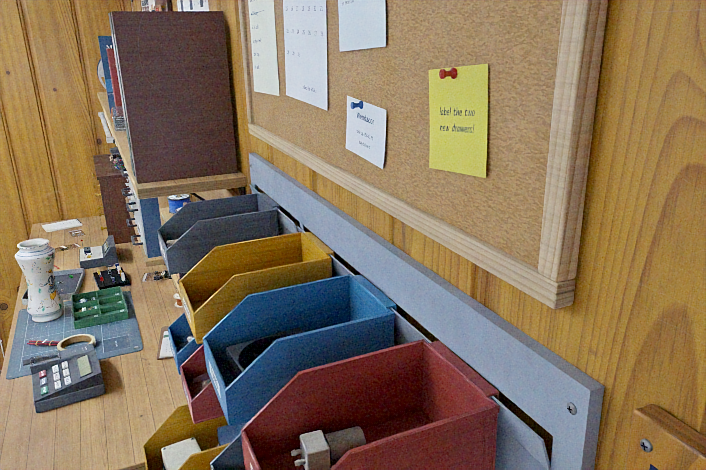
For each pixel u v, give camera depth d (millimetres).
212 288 763
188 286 749
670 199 301
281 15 775
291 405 477
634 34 306
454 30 428
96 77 2712
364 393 504
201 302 761
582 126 333
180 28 1052
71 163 2774
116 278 2099
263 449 479
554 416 390
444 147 458
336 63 633
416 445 406
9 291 2830
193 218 950
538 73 357
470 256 442
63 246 2432
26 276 1784
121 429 1333
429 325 528
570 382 370
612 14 316
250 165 1043
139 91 1055
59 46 2620
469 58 417
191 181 1110
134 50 1033
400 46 503
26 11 2538
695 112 282
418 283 535
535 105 363
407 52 494
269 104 888
